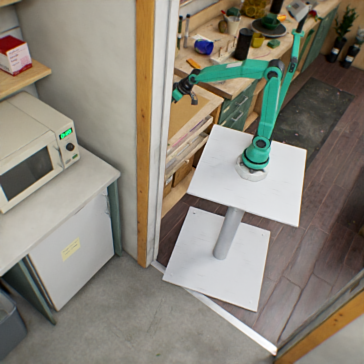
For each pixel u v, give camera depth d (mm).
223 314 2192
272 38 2784
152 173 1635
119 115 1483
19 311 2082
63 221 1505
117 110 1470
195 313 2181
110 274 2293
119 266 2336
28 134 1447
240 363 2017
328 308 1513
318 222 2750
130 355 1986
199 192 1644
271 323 2188
